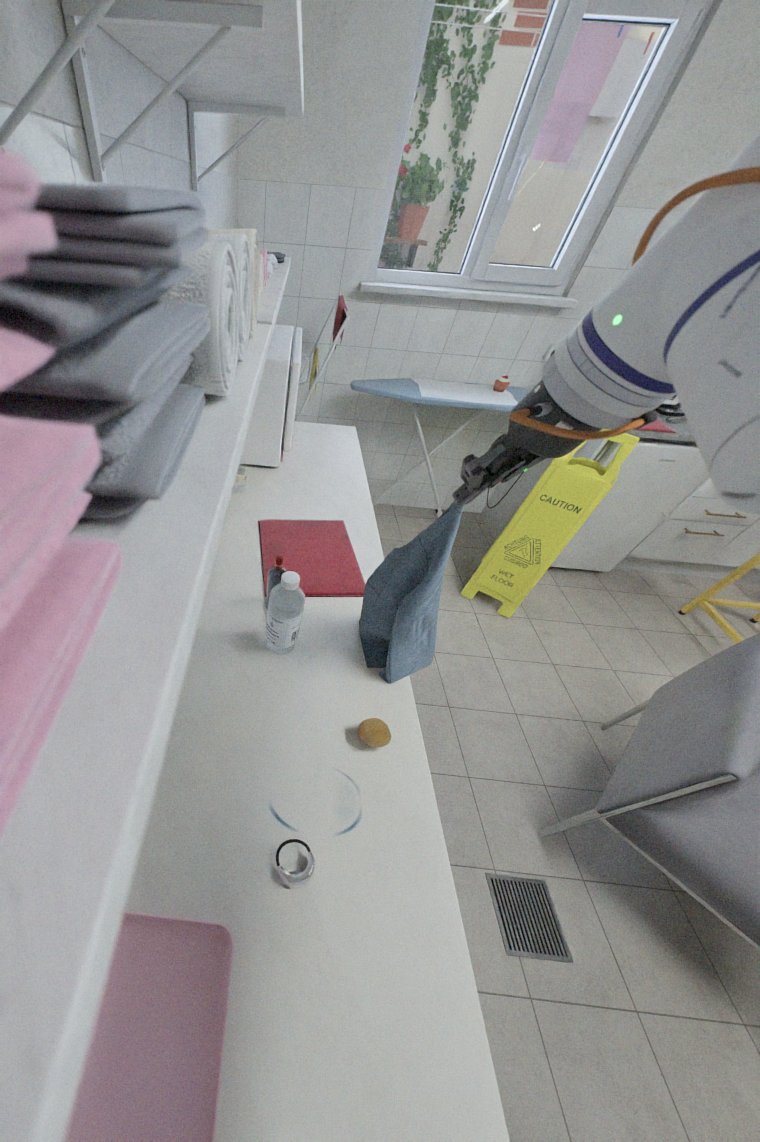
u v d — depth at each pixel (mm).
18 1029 80
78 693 133
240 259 327
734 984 1103
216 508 216
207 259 251
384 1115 381
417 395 1921
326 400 2288
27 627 118
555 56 1367
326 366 2152
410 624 641
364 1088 392
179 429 219
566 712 1685
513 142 1532
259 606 848
